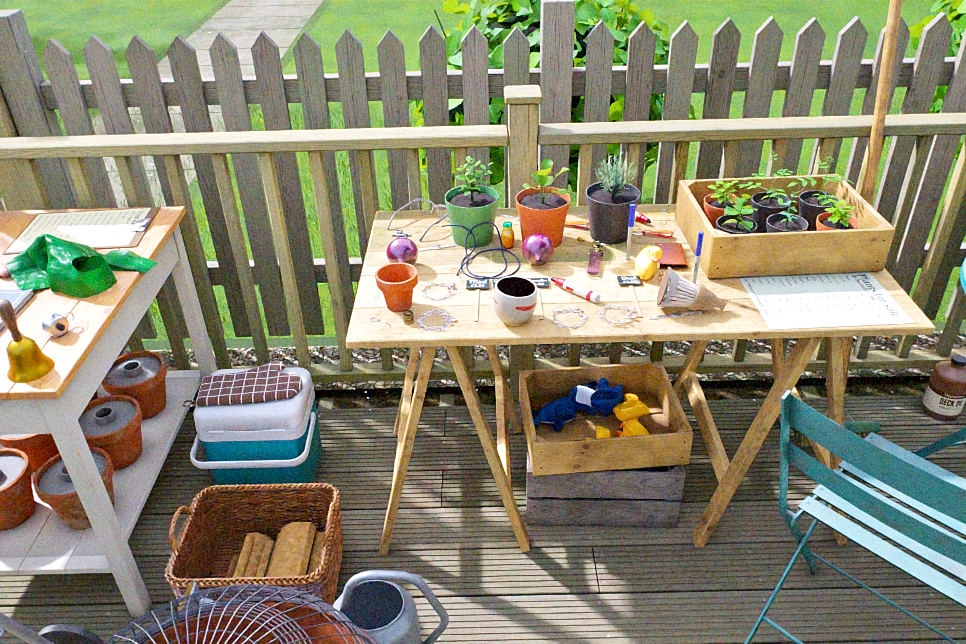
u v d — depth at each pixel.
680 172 2.140
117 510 1.962
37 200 2.171
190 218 2.209
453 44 2.915
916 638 1.816
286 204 2.520
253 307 2.372
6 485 1.867
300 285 2.689
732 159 2.121
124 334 1.837
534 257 1.800
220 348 2.455
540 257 1.795
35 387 1.503
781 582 1.721
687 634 1.837
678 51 2.264
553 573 1.988
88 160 2.432
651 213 2.053
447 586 1.963
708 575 1.972
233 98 2.328
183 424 2.496
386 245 1.942
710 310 1.668
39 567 1.821
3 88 2.290
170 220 2.086
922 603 1.891
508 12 3.097
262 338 2.438
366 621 1.833
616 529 2.105
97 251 1.952
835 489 1.346
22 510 1.917
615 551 2.042
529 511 2.089
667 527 2.105
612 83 2.336
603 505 2.064
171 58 2.262
